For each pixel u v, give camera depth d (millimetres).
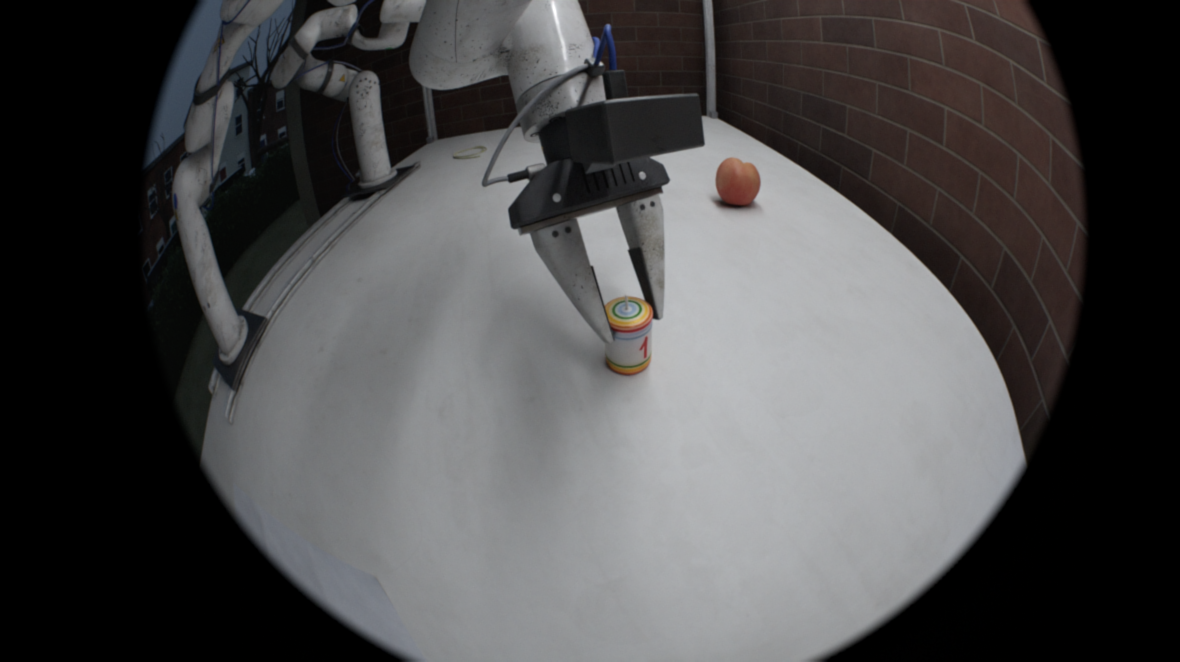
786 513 147
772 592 80
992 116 181
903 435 162
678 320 347
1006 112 132
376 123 725
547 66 234
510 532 152
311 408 203
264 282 367
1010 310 155
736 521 153
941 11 207
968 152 279
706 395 261
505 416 248
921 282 337
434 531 136
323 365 264
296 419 178
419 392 261
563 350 318
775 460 193
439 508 158
